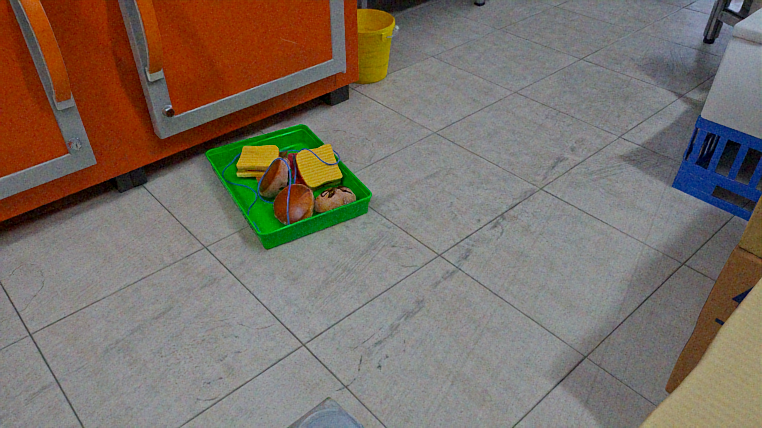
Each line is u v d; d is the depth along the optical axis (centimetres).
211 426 108.4
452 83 214.9
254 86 169.2
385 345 122.6
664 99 204.7
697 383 35.9
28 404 112.2
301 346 122.8
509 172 171.5
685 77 217.7
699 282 136.6
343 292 134.2
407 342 123.2
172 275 138.7
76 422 109.2
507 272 139.2
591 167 172.9
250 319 128.1
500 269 139.9
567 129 189.5
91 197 162.2
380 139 185.2
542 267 140.4
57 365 119.1
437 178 168.8
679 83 214.0
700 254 143.9
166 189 165.1
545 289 134.9
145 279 137.7
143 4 131.6
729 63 140.4
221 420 109.4
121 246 146.6
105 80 144.2
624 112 197.9
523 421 109.1
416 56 233.0
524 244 146.8
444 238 148.6
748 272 91.5
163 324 127.2
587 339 123.8
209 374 117.2
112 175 157.0
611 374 117.3
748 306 40.4
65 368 118.5
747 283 92.4
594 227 151.8
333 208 149.4
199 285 136.1
